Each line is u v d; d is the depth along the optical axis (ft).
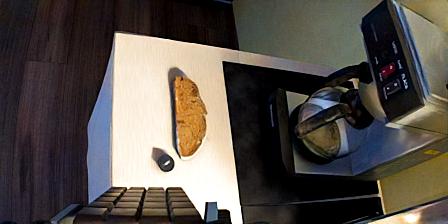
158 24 5.739
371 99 1.935
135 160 2.186
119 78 2.355
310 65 3.207
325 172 2.584
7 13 4.630
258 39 5.368
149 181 2.172
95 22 5.249
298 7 4.474
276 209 2.462
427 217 1.616
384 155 2.414
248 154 2.543
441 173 2.485
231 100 2.664
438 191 2.488
